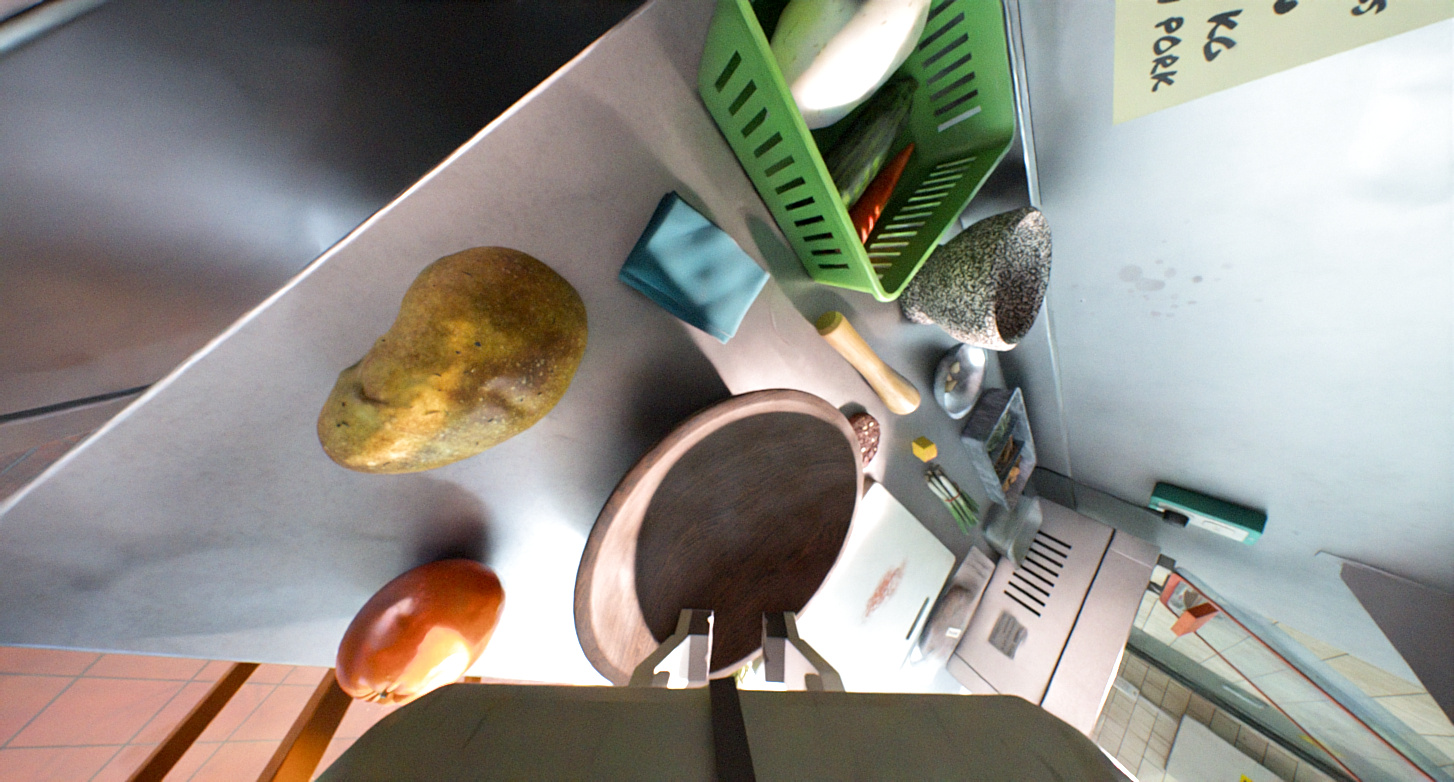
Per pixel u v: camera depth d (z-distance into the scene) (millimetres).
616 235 206
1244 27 207
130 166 134
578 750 75
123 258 158
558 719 81
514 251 159
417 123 233
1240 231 280
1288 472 424
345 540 167
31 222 125
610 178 197
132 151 131
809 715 85
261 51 138
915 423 463
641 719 82
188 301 203
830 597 409
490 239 173
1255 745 1564
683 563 267
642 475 176
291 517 155
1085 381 515
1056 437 653
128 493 130
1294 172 239
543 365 160
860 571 436
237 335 136
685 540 269
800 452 298
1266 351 336
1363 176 223
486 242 173
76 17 99
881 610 497
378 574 177
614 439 232
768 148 248
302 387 149
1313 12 191
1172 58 233
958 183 287
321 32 148
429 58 201
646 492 218
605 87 187
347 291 150
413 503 179
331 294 148
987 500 705
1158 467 565
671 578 256
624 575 216
